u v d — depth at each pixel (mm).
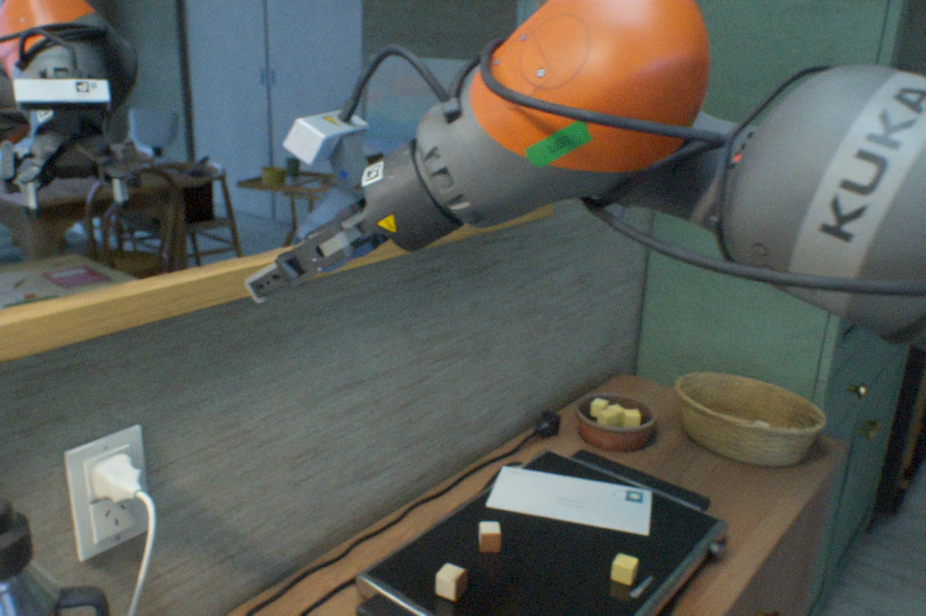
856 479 2058
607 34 475
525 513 1082
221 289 794
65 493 743
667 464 1296
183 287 760
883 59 1285
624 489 1145
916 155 378
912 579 2296
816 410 1329
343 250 554
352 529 1086
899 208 379
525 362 1347
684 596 988
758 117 1428
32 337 658
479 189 538
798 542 1288
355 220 576
